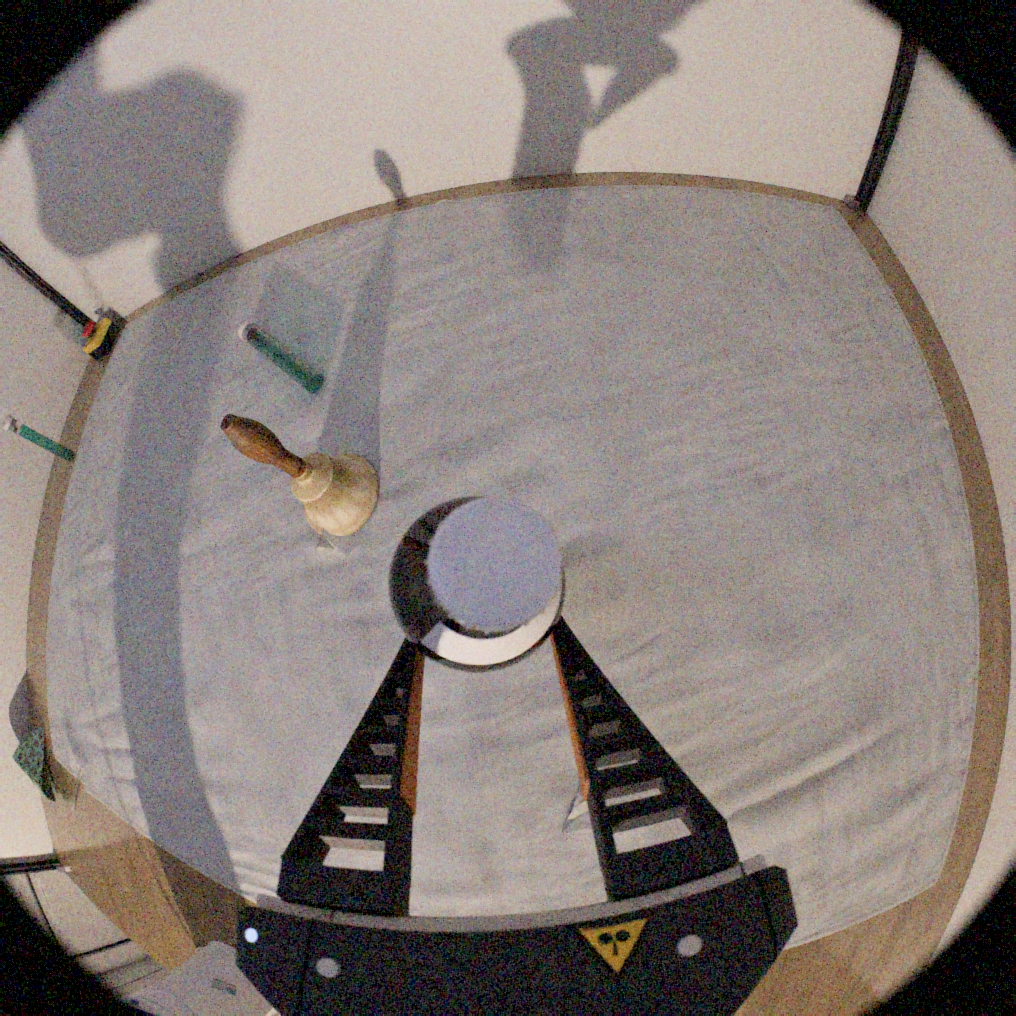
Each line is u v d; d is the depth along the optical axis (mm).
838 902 192
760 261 399
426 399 408
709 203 439
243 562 401
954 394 307
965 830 161
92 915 451
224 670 371
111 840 325
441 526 88
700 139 400
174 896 290
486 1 233
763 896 58
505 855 281
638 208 451
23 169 193
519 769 303
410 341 439
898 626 268
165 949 253
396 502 385
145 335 601
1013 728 171
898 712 244
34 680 442
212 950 240
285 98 331
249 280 554
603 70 323
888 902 167
